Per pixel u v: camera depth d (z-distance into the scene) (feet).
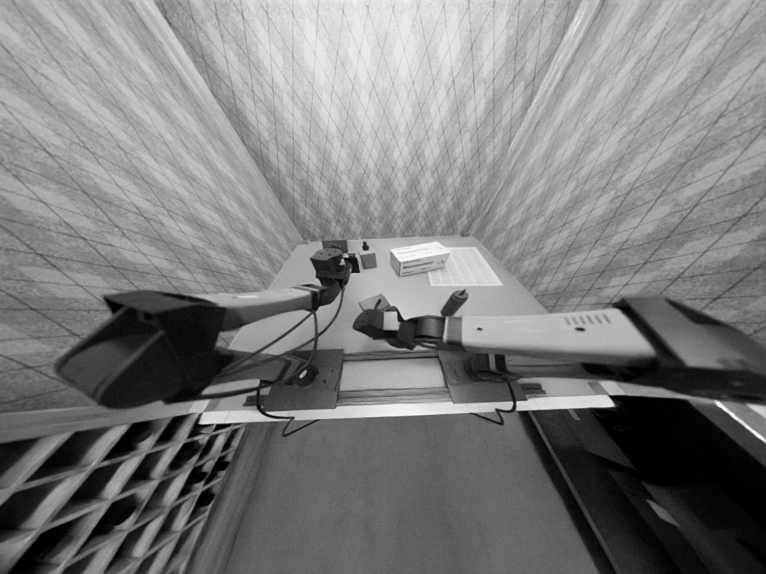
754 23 0.845
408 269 2.558
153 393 0.479
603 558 2.062
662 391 1.151
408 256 2.420
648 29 1.162
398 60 1.636
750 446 0.988
